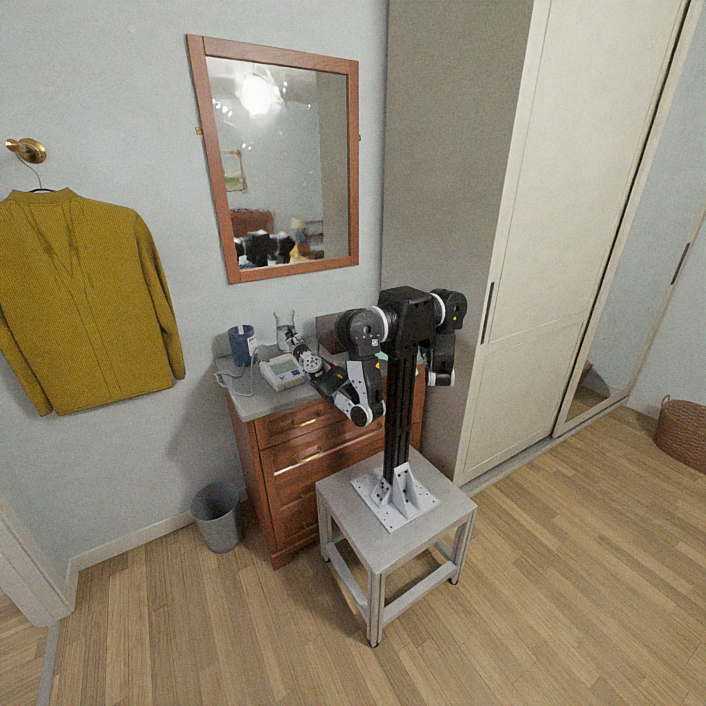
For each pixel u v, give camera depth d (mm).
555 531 1619
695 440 1886
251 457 1225
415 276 1454
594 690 1107
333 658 1197
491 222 1075
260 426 1149
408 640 1242
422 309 879
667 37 1197
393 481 1170
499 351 1423
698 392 2122
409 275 1486
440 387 1486
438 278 1338
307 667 1175
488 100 985
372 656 1201
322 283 1542
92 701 1096
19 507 1186
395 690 1118
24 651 1215
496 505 1754
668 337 2189
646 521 1655
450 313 963
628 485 1852
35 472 1244
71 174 985
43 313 1013
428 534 1111
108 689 1123
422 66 1157
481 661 1183
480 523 1664
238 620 1305
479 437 1632
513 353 1492
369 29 1232
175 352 1250
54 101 911
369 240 1578
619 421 2337
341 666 1177
